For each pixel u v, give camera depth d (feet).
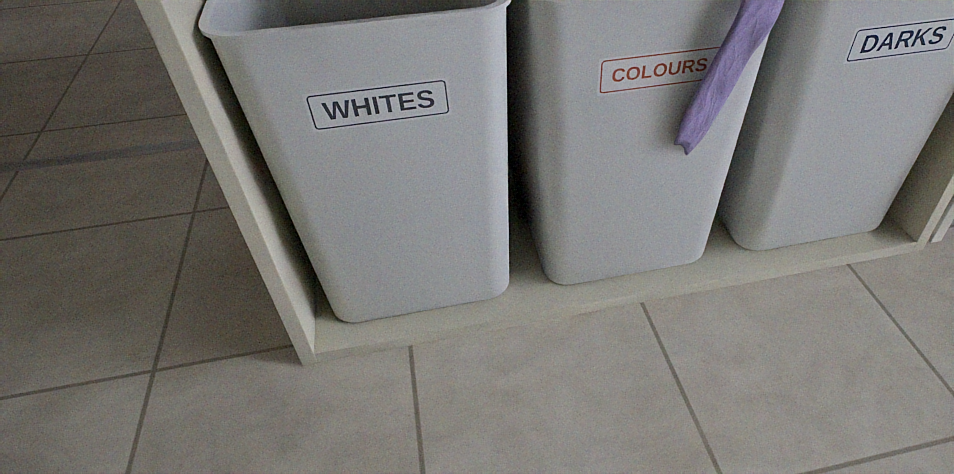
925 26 2.193
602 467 2.202
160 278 2.862
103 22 4.789
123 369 2.505
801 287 2.808
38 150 3.587
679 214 2.575
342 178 2.071
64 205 3.236
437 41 1.819
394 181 2.129
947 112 2.633
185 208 3.215
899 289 2.797
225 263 2.930
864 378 2.462
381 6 2.862
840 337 2.607
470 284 2.577
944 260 2.926
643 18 1.921
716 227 3.006
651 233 2.617
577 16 1.866
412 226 2.287
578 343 2.590
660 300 2.756
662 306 2.732
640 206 2.490
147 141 3.647
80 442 2.277
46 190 3.325
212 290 2.808
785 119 2.372
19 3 5.047
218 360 2.535
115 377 2.478
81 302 2.760
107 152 3.553
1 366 2.517
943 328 2.639
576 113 2.108
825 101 2.329
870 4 2.077
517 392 2.422
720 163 2.429
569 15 1.858
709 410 2.363
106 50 4.461
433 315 2.622
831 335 2.615
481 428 2.312
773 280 2.839
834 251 2.886
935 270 2.880
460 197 2.244
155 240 3.044
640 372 2.486
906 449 2.247
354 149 2.005
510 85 2.664
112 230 3.097
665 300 2.756
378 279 2.434
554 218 2.453
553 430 2.305
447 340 2.603
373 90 1.878
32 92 4.049
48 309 2.732
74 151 3.578
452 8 2.932
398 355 2.550
